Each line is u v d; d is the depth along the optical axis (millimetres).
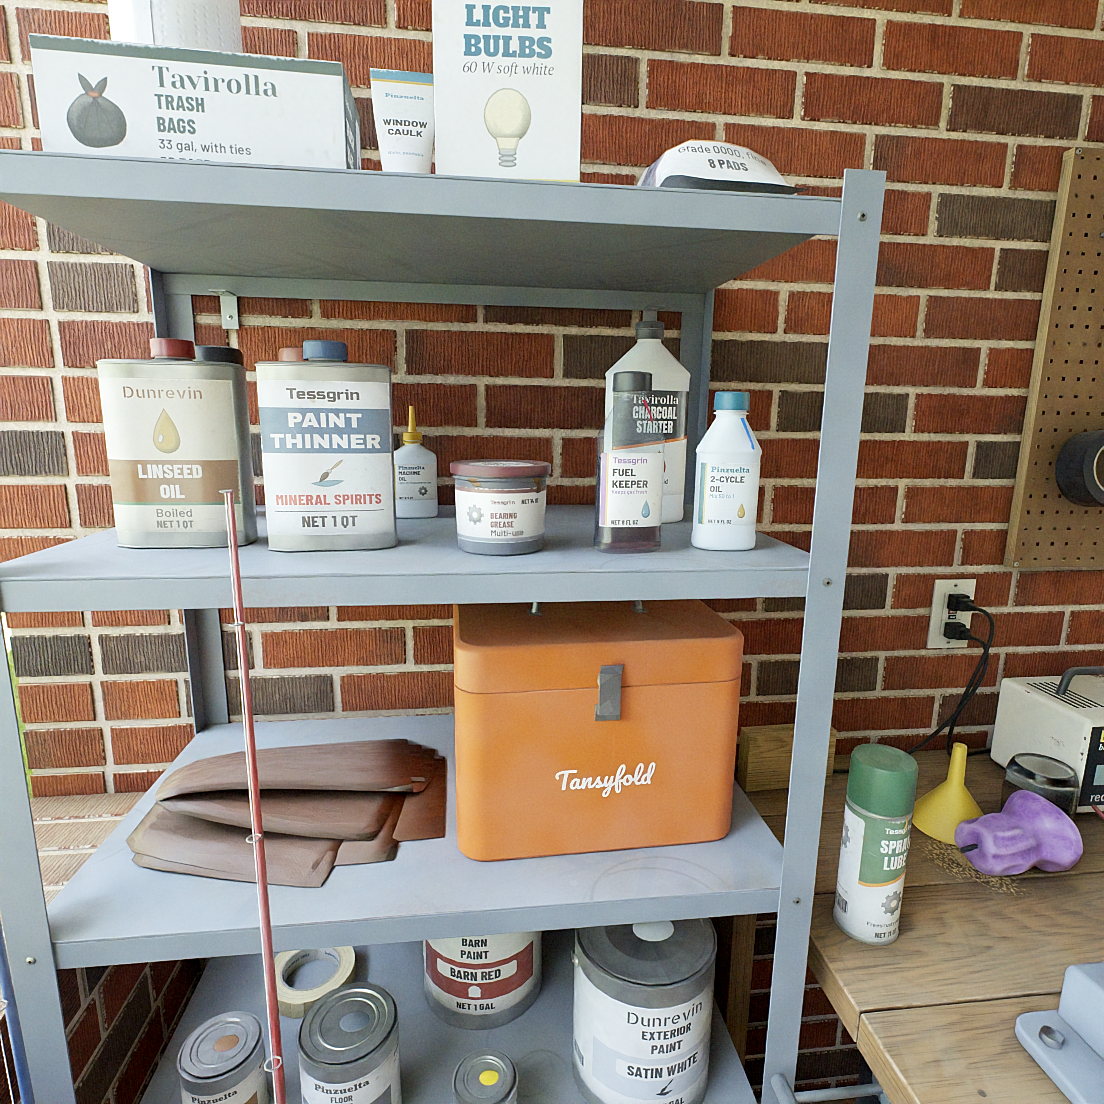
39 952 568
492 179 496
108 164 464
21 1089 469
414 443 805
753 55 888
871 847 693
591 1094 771
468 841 676
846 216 530
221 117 525
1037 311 1006
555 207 505
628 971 731
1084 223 966
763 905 652
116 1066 804
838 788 1010
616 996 724
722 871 671
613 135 886
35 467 879
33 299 841
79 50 503
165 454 605
